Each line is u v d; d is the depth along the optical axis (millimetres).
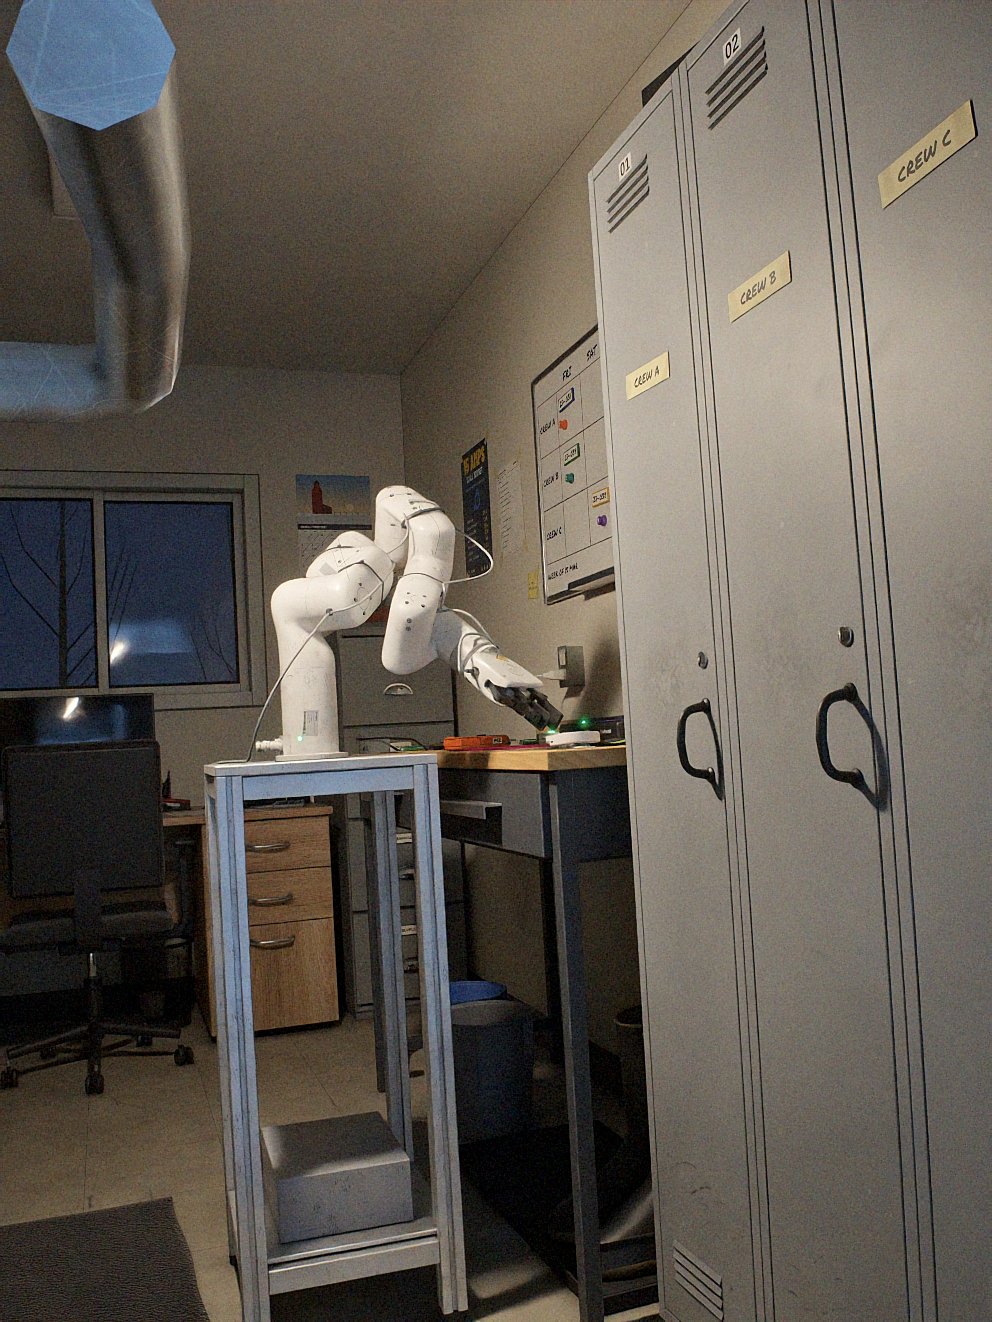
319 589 1864
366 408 4516
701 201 1406
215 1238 2069
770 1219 1326
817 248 1183
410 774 1763
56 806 3051
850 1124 1175
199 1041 3535
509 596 3432
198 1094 2977
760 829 1328
